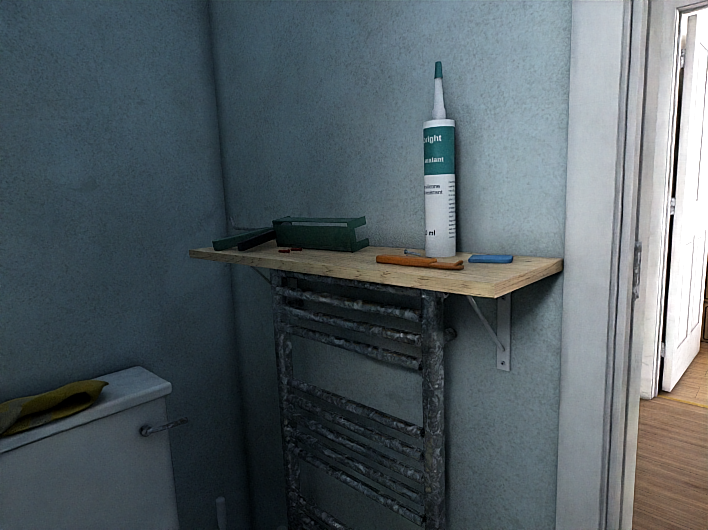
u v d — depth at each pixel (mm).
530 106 674
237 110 1182
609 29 580
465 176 763
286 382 1051
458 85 748
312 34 959
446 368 845
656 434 2164
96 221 1053
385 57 840
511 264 638
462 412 834
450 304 819
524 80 675
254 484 1398
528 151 686
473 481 839
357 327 865
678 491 1762
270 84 1076
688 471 1880
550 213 676
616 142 597
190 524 1289
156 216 1152
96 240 1056
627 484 785
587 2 590
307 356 1127
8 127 922
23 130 940
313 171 1017
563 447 697
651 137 701
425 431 798
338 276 690
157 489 1023
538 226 691
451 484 875
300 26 980
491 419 795
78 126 1011
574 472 690
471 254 751
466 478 849
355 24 877
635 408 771
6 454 813
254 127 1143
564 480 702
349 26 888
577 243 640
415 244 853
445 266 614
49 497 868
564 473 701
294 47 1002
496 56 698
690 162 2440
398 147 849
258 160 1151
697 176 2620
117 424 948
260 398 1304
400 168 852
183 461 1258
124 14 1061
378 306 823
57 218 996
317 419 1135
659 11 673
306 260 763
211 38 1217
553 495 736
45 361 1001
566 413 686
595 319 640
